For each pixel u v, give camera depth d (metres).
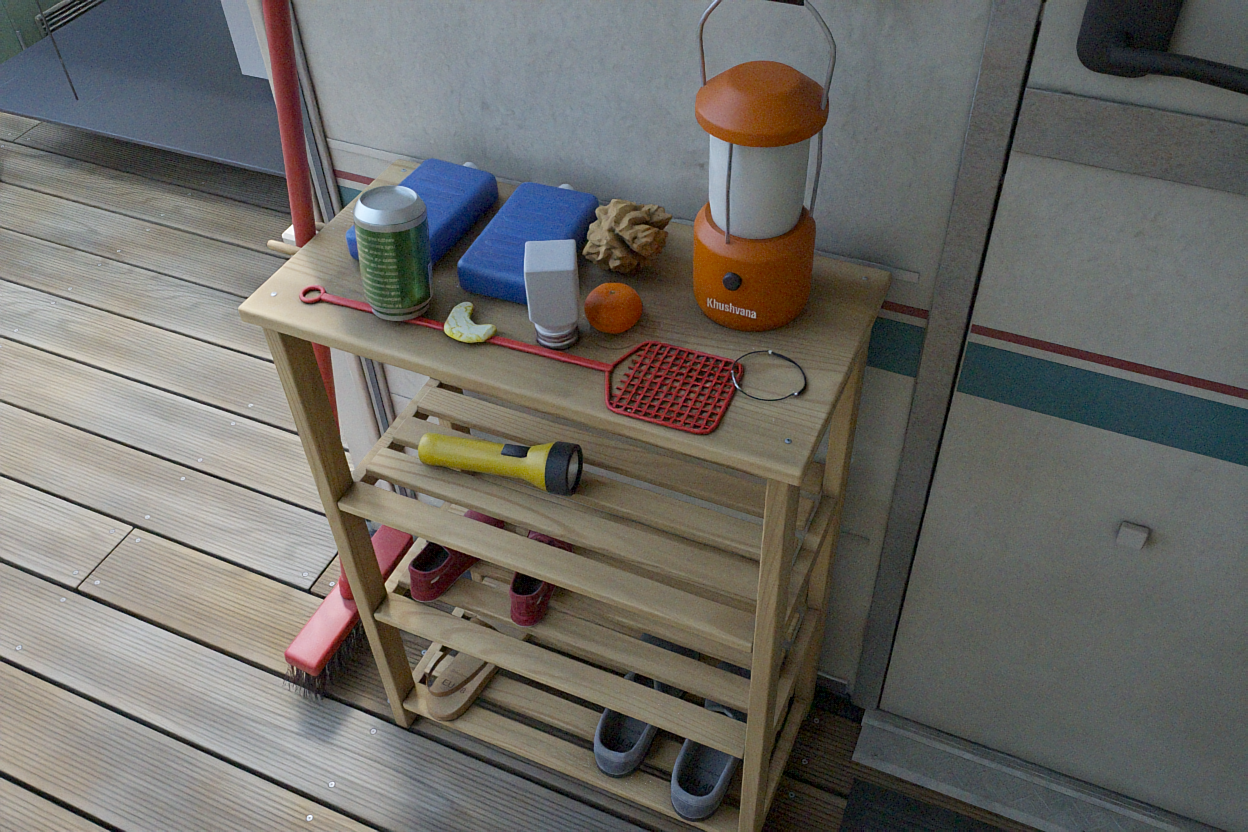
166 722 1.679
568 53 1.121
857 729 1.638
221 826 1.560
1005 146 0.989
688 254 1.141
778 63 0.941
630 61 1.097
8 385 2.228
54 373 2.249
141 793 1.599
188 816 1.572
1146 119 0.919
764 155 0.928
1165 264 1.003
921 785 1.572
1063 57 0.920
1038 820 1.529
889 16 0.961
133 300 2.409
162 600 1.839
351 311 1.091
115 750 1.648
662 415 0.972
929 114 1.005
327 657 1.643
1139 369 1.085
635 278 1.115
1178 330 1.041
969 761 1.593
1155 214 0.976
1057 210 1.011
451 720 1.584
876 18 0.967
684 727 1.326
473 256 1.092
